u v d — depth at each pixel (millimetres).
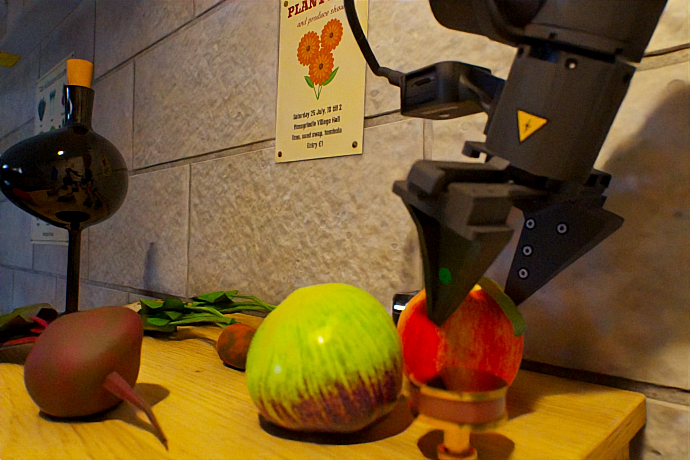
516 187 238
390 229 477
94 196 526
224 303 532
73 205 518
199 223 734
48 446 223
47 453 216
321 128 548
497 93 260
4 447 222
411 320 289
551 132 227
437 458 216
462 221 210
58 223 535
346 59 523
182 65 788
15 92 1585
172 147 803
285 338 231
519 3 230
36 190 502
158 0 858
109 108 1005
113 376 247
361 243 503
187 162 772
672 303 313
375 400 226
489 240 213
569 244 289
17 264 1497
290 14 593
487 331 271
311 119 560
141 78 898
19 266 1479
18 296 1476
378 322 240
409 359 288
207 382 327
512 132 237
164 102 829
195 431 243
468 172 232
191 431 243
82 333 251
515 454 222
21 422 252
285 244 589
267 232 615
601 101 220
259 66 639
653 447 318
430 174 206
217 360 388
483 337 270
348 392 220
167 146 816
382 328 239
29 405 277
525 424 259
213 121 715
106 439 232
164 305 461
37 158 501
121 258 937
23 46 1269
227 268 677
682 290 309
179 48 797
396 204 472
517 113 234
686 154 310
